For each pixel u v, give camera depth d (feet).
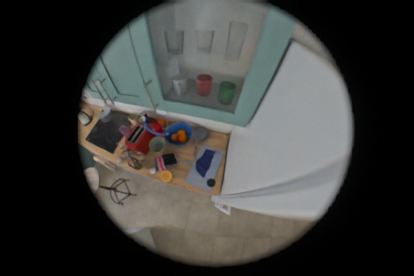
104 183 4.375
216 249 3.590
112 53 0.931
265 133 1.029
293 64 0.670
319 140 0.396
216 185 2.785
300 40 1.245
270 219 4.548
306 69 0.524
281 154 0.690
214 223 4.340
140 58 0.984
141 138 2.621
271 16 0.546
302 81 0.566
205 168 2.956
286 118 0.715
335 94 0.323
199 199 4.942
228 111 1.506
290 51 0.708
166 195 4.816
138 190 4.672
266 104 1.131
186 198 4.887
